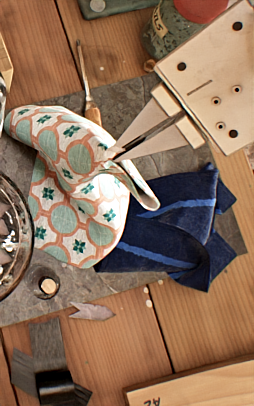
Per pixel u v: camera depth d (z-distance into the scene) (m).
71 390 0.493
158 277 0.561
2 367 0.531
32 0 0.651
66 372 0.509
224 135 0.285
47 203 0.573
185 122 0.305
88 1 0.634
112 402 0.527
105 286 0.556
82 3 0.635
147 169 0.594
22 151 0.593
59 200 0.575
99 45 0.638
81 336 0.543
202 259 0.543
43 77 0.623
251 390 0.520
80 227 0.563
